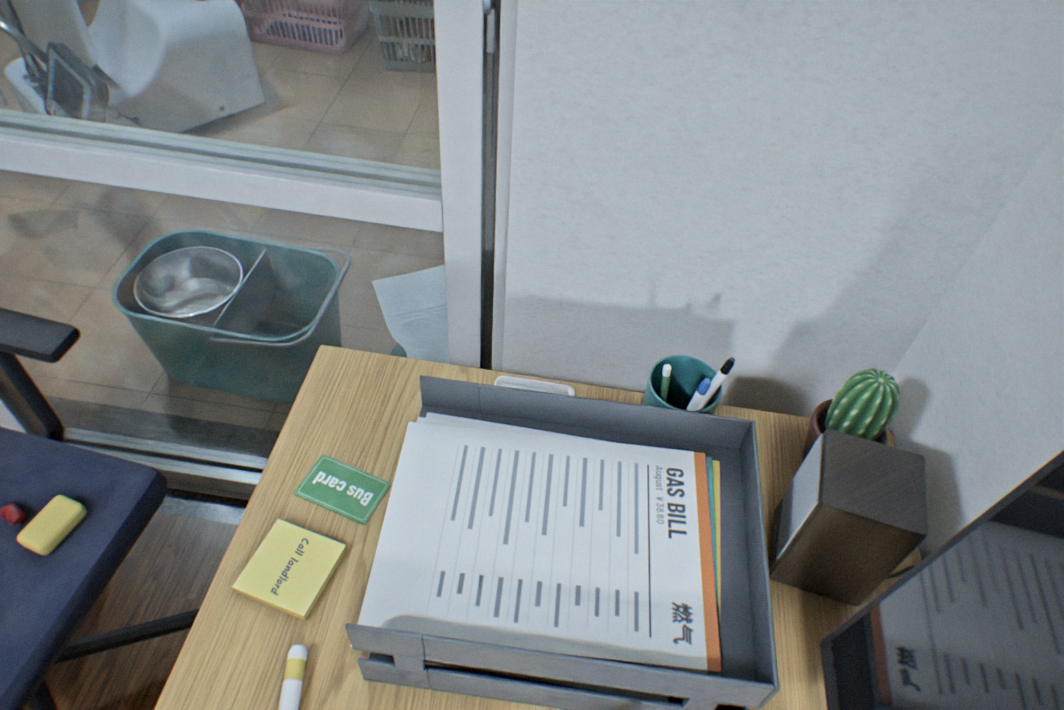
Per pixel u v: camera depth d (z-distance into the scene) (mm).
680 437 744
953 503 753
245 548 725
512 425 746
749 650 613
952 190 735
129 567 1461
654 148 745
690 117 714
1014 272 707
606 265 869
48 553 966
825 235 796
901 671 467
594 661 553
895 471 651
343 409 843
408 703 642
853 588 701
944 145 701
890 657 482
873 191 748
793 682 678
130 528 1028
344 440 816
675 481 711
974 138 692
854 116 691
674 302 899
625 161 760
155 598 1424
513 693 630
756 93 687
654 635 610
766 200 773
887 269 819
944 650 429
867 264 817
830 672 556
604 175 776
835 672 547
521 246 865
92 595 973
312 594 689
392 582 626
